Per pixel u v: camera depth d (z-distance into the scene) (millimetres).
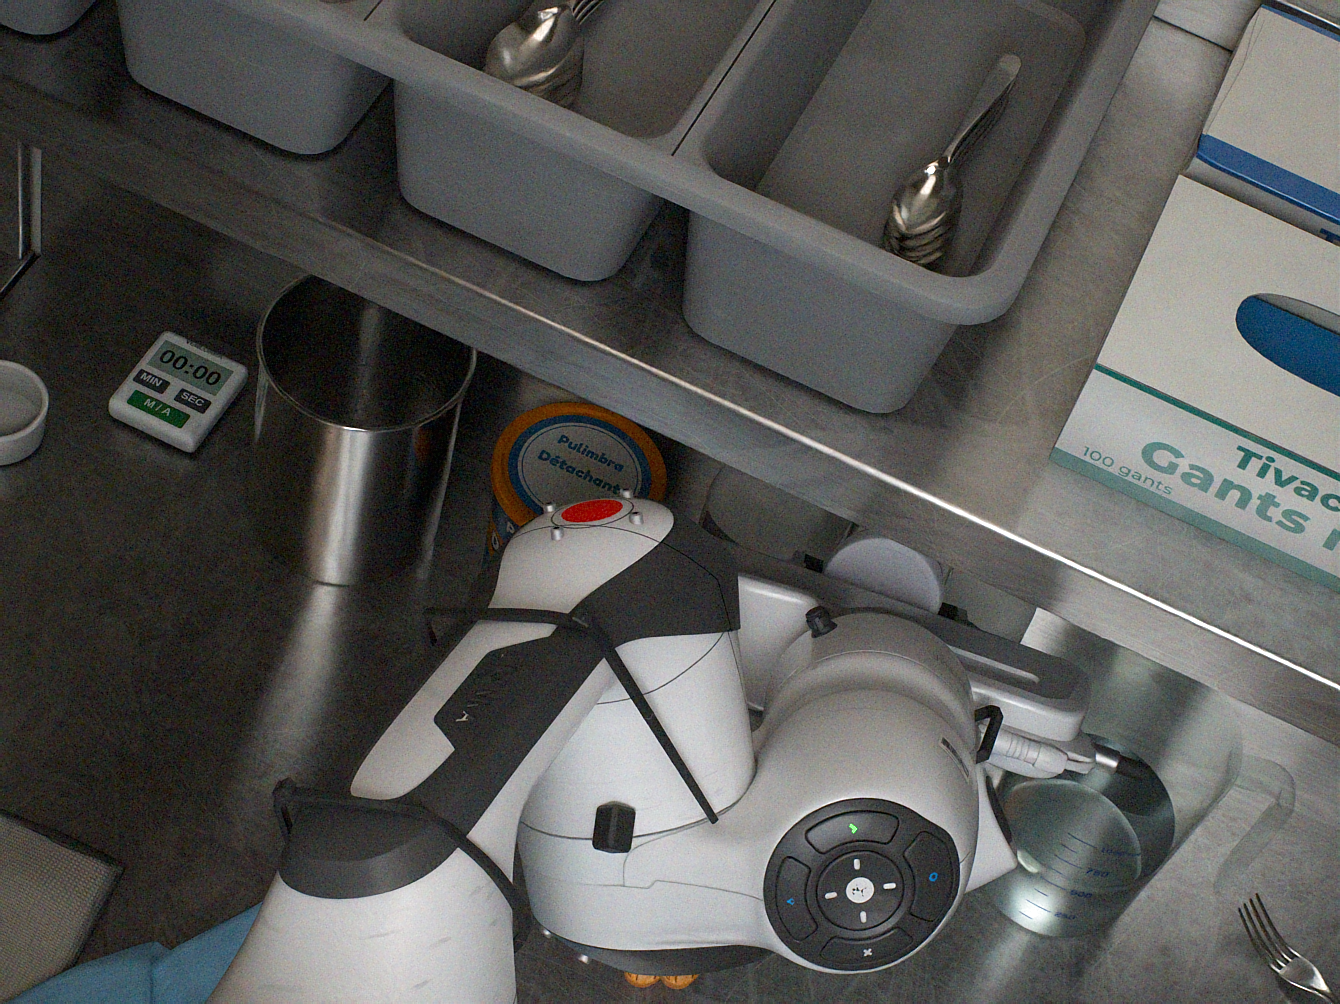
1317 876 1583
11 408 1607
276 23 969
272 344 1529
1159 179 1143
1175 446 997
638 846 957
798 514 1442
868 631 1053
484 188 1015
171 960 1389
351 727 1522
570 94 1087
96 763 1476
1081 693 1140
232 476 1615
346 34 960
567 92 1074
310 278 1515
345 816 822
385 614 1574
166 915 1427
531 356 1043
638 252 1057
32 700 1492
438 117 992
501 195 1014
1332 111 1099
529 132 956
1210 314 1009
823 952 929
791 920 924
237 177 1042
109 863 1436
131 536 1574
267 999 778
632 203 995
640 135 1094
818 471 1023
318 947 794
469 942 807
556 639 901
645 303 1041
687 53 1131
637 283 1047
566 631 905
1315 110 1097
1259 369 996
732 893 936
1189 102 1179
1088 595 1010
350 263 1048
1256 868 1579
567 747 951
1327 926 1562
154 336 1671
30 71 1057
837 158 1108
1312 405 990
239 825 1469
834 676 1020
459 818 822
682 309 1043
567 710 887
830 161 1106
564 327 1026
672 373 1022
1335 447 979
